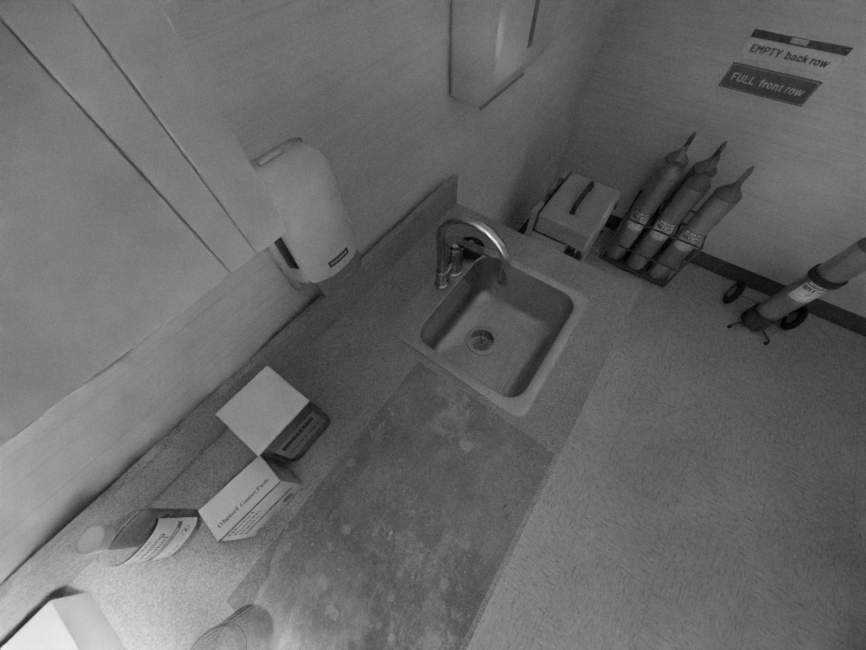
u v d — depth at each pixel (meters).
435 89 0.763
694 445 1.532
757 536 1.351
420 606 0.551
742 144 1.561
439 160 0.928
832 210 1.542
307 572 0.575
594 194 1.553
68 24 0.140
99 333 0.206
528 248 0.967
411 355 0.789
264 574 0.574
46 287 0.175
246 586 0.565
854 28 1.174
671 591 1.261
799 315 1.753
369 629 0.536
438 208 0.985
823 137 1.397
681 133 1.667
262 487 0.542
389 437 0.690
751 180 1.636
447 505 0.626
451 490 0.639
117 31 0.151
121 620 0.545
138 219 0.193
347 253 0.641
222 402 0.650
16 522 0.485
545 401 0.730
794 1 1.206
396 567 0.577
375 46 0.576
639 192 1.928
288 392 0.575
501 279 0.704
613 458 1.504
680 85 1.542
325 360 0.783
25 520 0.494
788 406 1.625
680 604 1.242
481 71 0.721
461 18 0.670
